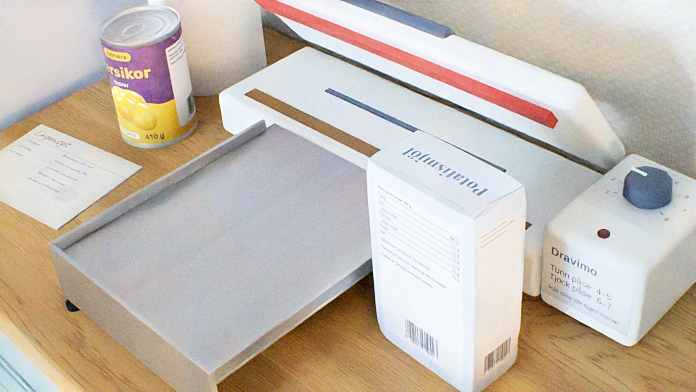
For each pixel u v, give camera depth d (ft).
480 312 2.031
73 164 3.012
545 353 2.264
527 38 2.846
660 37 2.510
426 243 2.027
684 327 2.293
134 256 2.406
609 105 2.742
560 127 2.344
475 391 2.170
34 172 2.993
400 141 2.112
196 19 3.118
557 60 2.803
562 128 2.342
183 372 2.136
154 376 2.290
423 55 2.450
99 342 2.391
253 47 3.282
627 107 2.699
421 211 1.991
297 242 2.406
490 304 2.043
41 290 2.558
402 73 2.787
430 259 2.041
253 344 2.102
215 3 3.100
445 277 2.029
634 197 2.245
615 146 2.399
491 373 2.176
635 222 2.209
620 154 2.438
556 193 2.488
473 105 2.658
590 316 2.260
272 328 2.129
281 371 2.278
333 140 2.745
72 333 2.422
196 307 2.246
